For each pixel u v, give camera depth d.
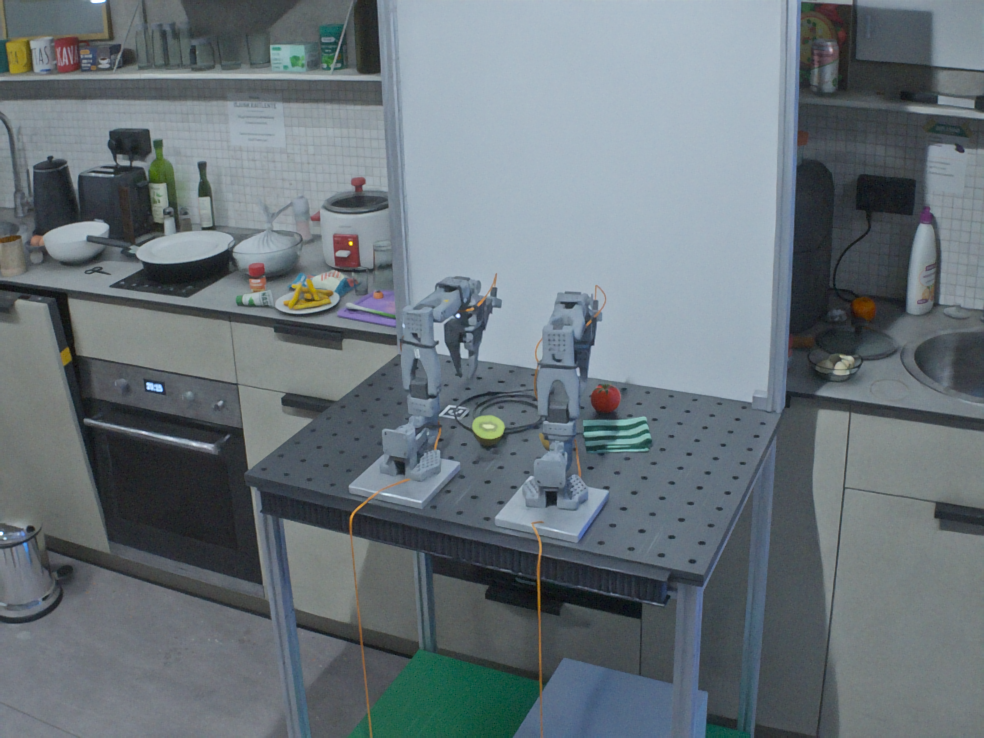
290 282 3.037
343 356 2.782
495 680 2.631
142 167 3.509
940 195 2.637
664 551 1.754
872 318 2.623
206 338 2.951
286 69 3.135
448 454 2.074
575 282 2.302
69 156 3.751
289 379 2.877
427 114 2.322
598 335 2.319
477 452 2.077
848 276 2.800
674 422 2.157
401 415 2.229
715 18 2.008
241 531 3.128
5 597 3.263
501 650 2.878
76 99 3.657
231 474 3.072
